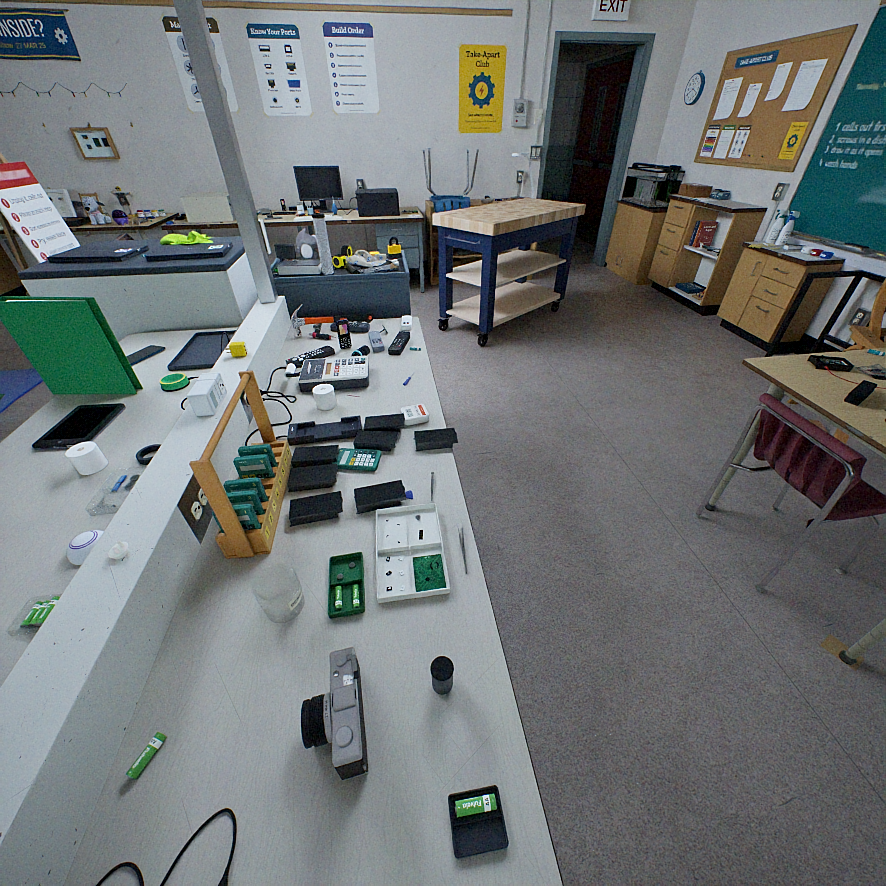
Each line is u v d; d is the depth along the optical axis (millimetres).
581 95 6039
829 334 2940
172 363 1424
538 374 2936
